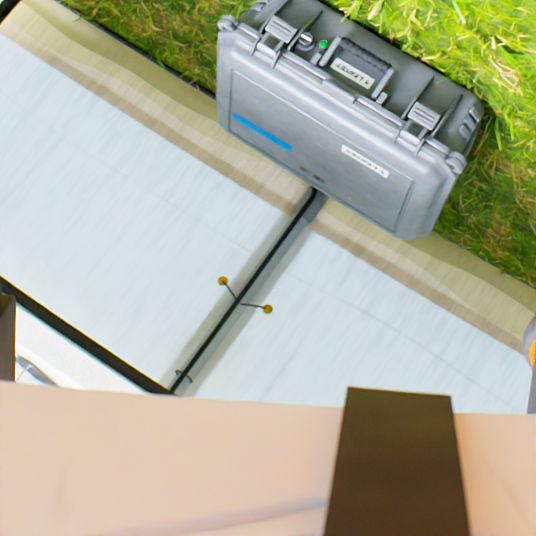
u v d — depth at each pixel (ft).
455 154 6.329
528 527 0.247
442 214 7.996
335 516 0.225
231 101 6.989
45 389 0.306
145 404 0.303
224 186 8.402
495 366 7.891
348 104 6.434
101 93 8.674
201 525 0.242
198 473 0.264
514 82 6.352
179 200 8.336
